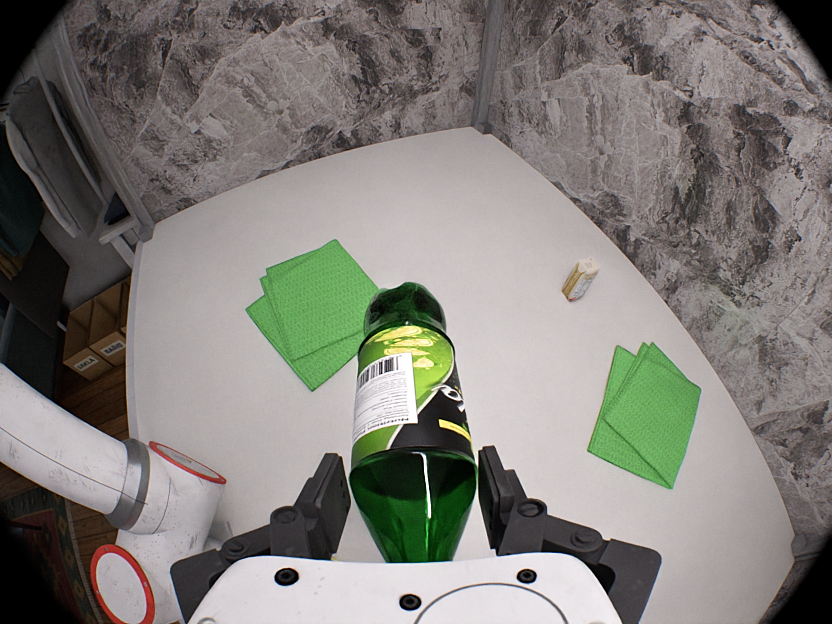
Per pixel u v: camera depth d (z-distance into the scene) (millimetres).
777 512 372
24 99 355
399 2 643
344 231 780
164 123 605
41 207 786
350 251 745
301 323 621
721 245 506
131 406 504
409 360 173
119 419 1183
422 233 785
